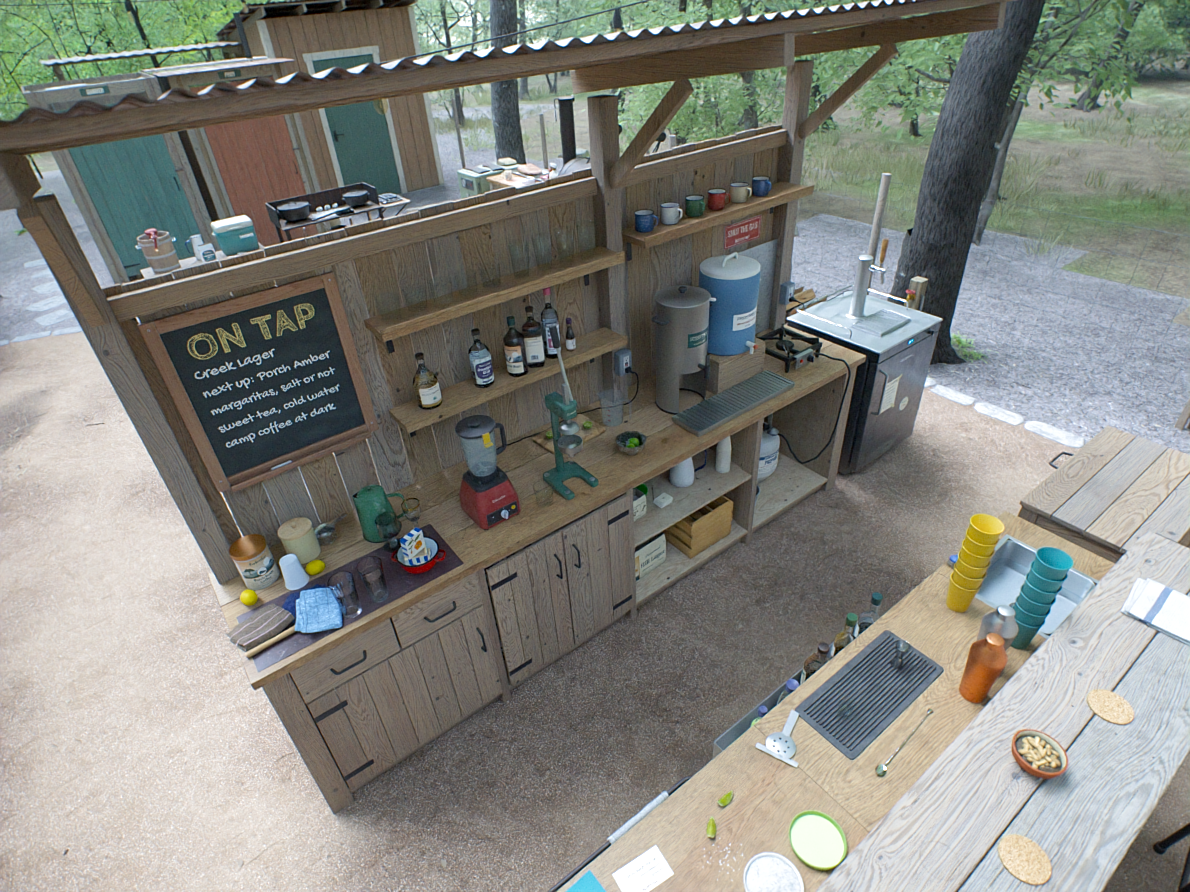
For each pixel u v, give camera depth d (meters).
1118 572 2.065
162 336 2.097
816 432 3.981
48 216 1.749
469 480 2.621
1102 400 4.741
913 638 2.104
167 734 3.013
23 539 4.217
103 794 2.797
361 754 2.585
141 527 4.243
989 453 4.321
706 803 1.727
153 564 3.950
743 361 3.380
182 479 2.248
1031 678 1.785
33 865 2.575
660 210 3.126
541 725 2.937
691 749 2.802
